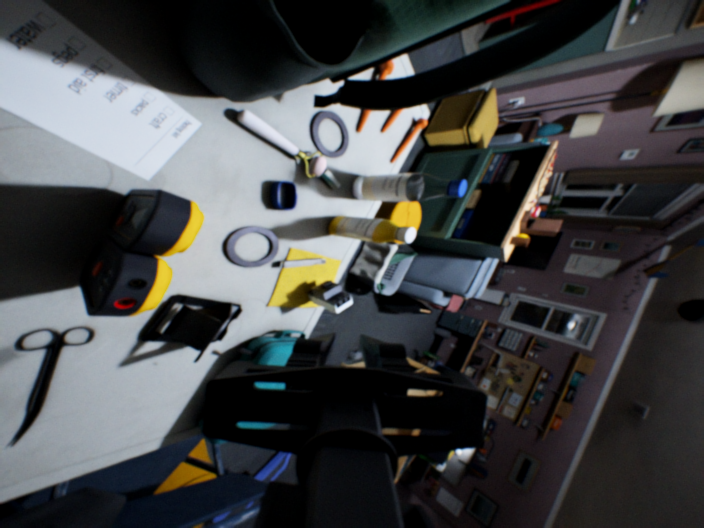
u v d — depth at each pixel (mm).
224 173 301
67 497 292
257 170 330
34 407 243
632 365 3037
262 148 325
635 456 2284
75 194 217
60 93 192
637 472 2172
